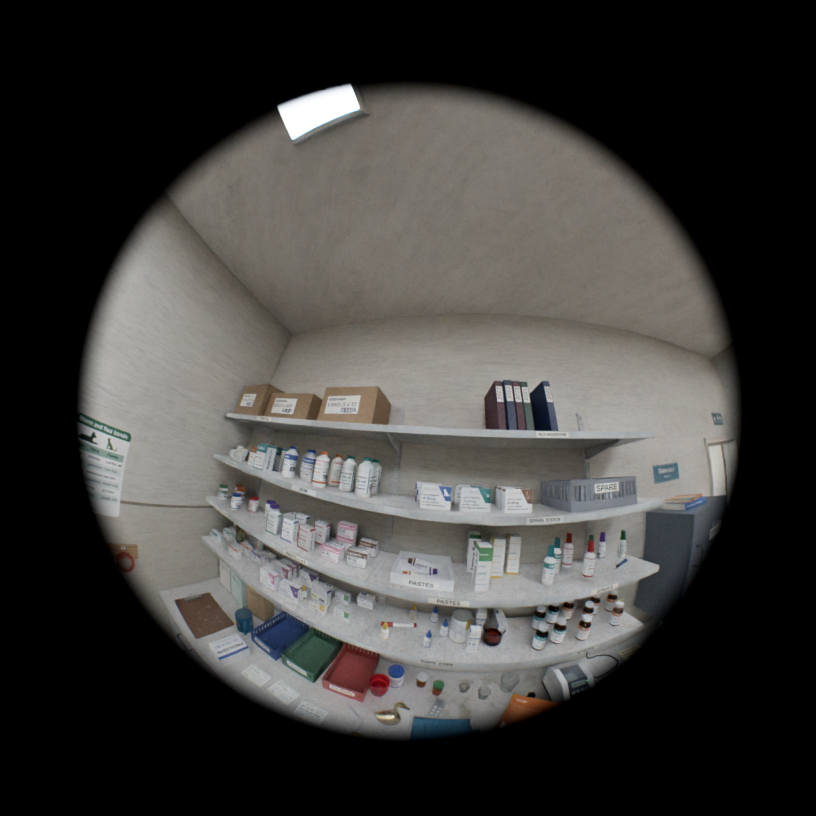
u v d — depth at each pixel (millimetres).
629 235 290
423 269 783
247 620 356
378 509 479
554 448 651
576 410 682
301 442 907
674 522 239
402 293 941
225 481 796
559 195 311
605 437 407
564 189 280
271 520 566
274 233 552
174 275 376
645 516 400
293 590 441
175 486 491
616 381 672
